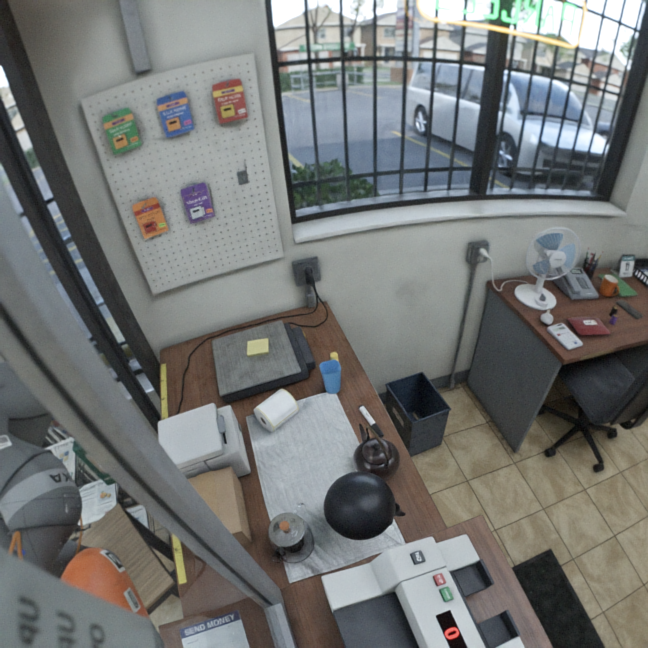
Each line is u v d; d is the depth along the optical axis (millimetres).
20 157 595
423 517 1031
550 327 1543
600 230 1686
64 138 671
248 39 663
